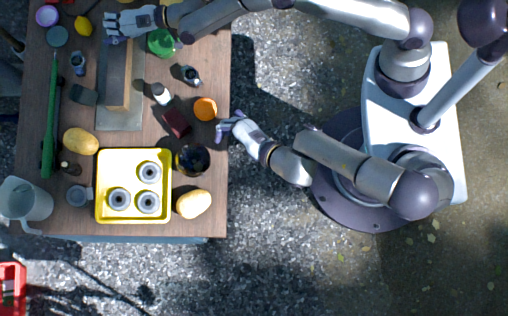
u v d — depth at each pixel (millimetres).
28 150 1763
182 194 1718
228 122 1454
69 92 1791
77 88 1732
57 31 1787
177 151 1743
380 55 1668
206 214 1704
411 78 1640
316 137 1274
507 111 2514
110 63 1733
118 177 1732
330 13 1463
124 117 1761
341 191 2409
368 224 2402
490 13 987
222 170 1726
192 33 1534
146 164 1715
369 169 1145
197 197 1649
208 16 1497
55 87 1754
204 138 1747
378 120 1696
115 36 1642
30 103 1790
